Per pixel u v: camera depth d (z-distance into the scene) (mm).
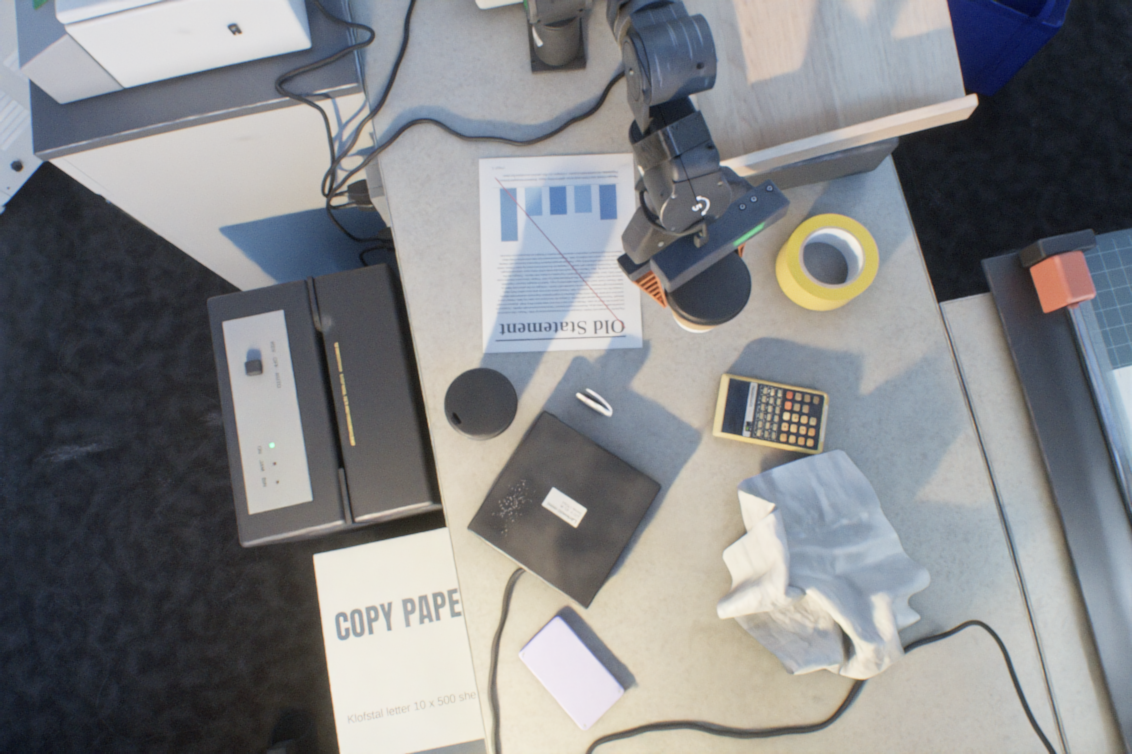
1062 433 990
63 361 1970
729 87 938
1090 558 962
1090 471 981
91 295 1999
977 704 948
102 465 1922
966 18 1842
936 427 1009
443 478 1004
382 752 1359
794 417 986
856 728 946
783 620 950
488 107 1095
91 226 2032
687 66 562
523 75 1102
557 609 974
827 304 1007
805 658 893
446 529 1425
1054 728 942
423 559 1416
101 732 1811
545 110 1093
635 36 564
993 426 1008
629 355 1030
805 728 941
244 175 1256
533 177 1074
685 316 795
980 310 1035
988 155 2039
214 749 1803
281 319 1278
